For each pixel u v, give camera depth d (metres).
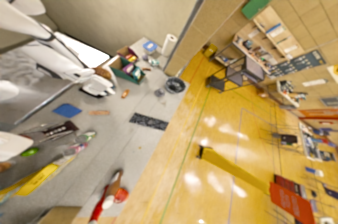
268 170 2.631
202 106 2.209
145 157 0.640
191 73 2.365
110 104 0.638
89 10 0.852
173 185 1.456
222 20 0.367
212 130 2.134
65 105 0.530
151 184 1.335
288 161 3.284
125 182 0.558
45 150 0.460
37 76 0.529
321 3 1.488
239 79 2.048
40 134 0.467
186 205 1.457
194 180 1.624
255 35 2.160
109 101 0.640
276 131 3.532
